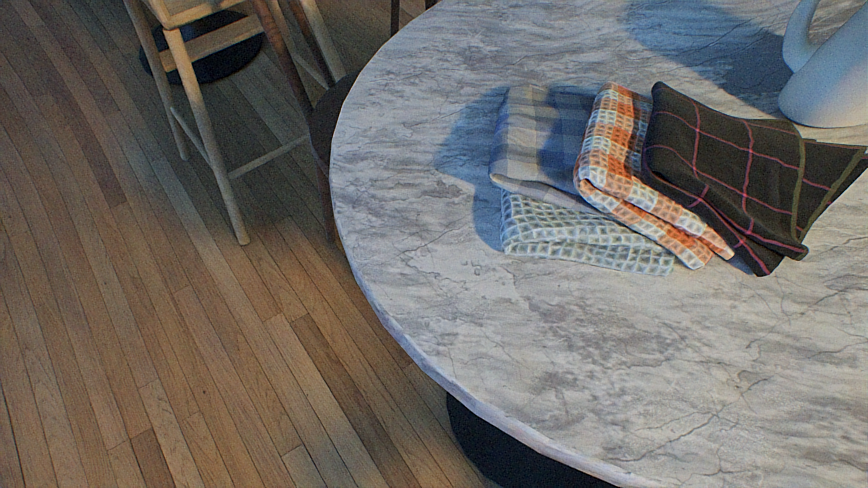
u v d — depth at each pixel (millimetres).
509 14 594
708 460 327
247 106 1740
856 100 438
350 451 1109
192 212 1507
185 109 1758
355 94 541
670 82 512
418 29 593
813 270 391
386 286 414
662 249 396
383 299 408
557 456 353
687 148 408
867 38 423
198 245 1441
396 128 509
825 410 338
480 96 524
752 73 505
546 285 403
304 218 1463
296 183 1536
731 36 535
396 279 417
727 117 450
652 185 382
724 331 371
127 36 2000
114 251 1454
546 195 411
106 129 1734
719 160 412
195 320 1313
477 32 581
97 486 1112
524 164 416
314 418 1155
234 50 1864
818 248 401
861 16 429
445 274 416
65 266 1439
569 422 346
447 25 592
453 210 449
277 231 1445
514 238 402
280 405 1176
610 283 399
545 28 575
